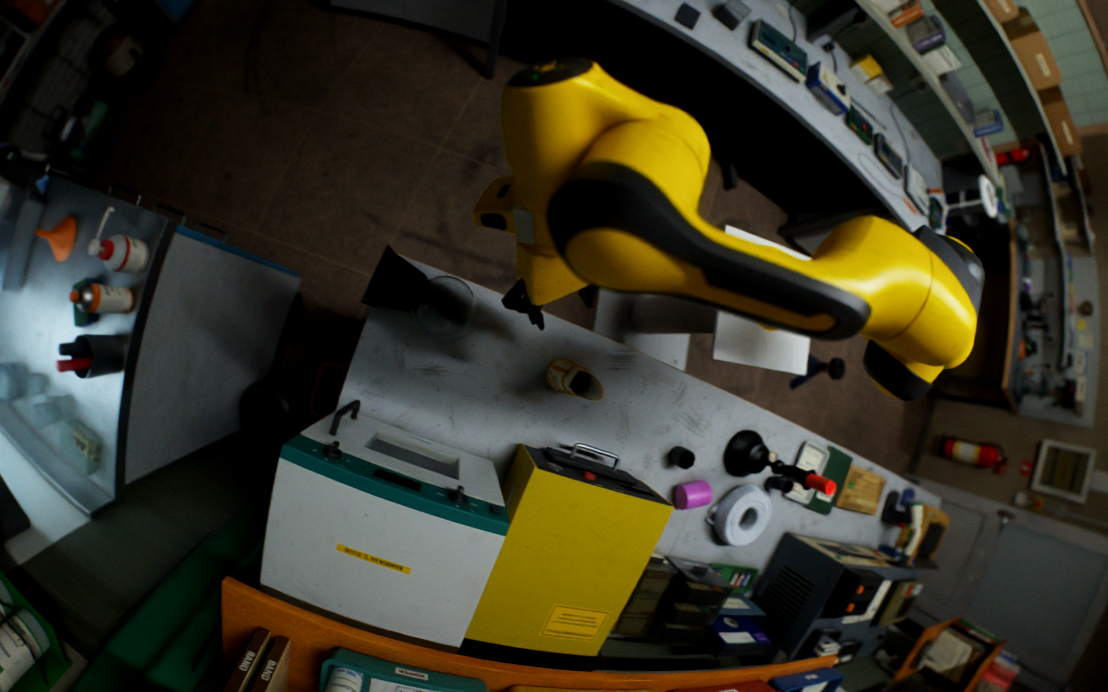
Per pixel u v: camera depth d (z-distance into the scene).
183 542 0.559
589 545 0.707
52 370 0.409
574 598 0.712
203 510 0.697
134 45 0.768
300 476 0.452
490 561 0.521
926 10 0.559
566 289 0.492
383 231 1.405
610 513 0.710
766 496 0.947
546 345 0.829
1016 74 0.468
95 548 0.356
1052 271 1.307
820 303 0.237
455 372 0.791
